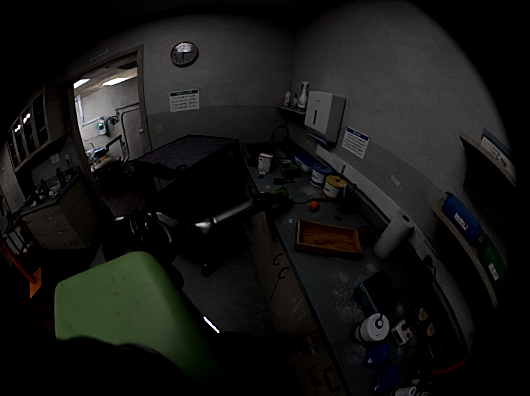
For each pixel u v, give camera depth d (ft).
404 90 1.364
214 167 6.060
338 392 0.923
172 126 4.603
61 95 1.685
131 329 0.249
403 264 1.923
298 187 3.486
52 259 3.361
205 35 2.867
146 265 0.405
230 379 0.224
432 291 1.259
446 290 0.992
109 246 0.590
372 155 2.475
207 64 3.595
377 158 2.376
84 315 0.216
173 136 4.835
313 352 1.618
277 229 2.508
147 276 0.376
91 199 4.852
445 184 1.169
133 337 0.235
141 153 10.939
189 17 2.215
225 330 3.549
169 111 4.243
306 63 3.471
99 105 6.872
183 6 1.675
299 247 2.143
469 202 0.790
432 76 0.753
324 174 3.300
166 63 3.144
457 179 0.955
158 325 0.280
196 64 3.494
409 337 0.943
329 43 2.339
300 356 2.031
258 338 3.439
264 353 3.015
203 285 4.532
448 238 1.148
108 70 4.644
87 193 4.556
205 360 0.243
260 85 4.480
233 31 2.973
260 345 3.286
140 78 3.109
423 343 0.850
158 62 3.018
